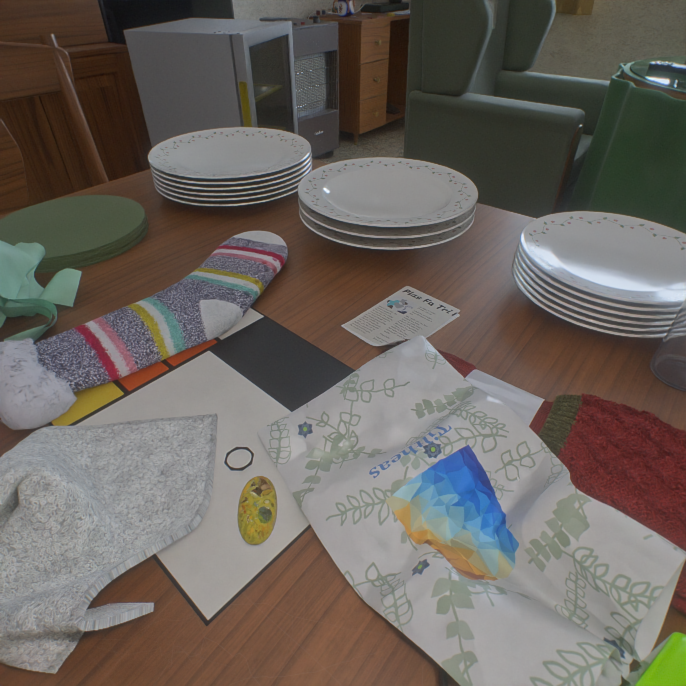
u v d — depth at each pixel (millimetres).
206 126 1783
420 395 349
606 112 1683
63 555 267
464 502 290
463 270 555
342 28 3017
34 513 257
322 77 2897
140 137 2099
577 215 550
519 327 469
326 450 339
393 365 361
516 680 203
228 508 313
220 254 531
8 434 363
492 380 372
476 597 232
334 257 580
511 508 289
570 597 245
